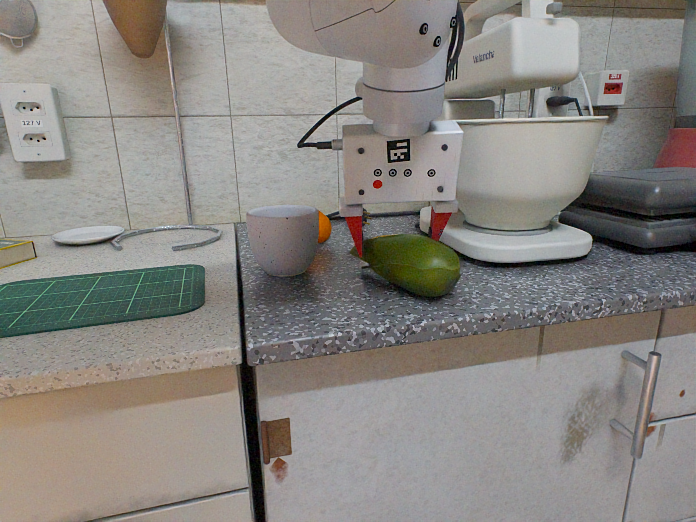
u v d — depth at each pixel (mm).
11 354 381
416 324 423
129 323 436
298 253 541
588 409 558
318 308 462
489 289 504
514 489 566
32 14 707
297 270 558
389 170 447
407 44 282
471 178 578
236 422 435
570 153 539
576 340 523
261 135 852
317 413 465
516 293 491
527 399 530
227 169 854
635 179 628
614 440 585
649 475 620
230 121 833
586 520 615
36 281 556
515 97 955
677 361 572
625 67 997
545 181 548
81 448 405
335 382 460
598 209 692
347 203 467
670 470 628
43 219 803
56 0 722
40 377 352
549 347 516
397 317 436
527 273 555
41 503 410
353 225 493
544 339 511
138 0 630
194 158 835
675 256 611
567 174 551
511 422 534
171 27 769
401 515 532
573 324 515
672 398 589
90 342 399
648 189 589
